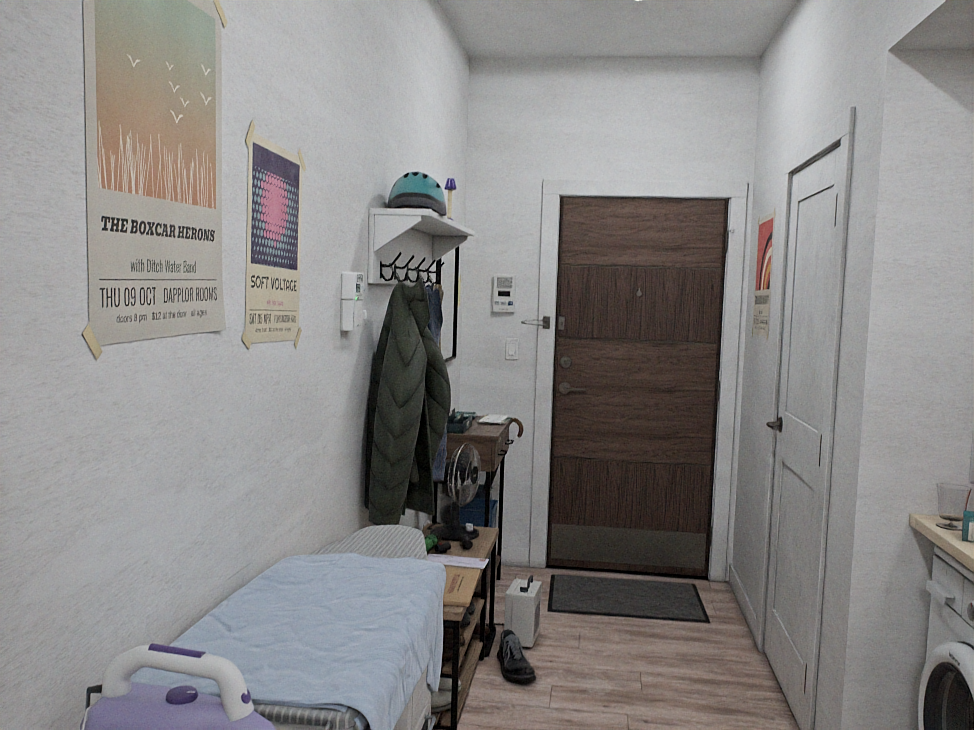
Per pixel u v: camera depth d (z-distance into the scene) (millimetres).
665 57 4324
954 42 2216
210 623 1525
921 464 2375
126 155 1316
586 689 3212
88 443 1255
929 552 2391
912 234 2330
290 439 2084
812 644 2748
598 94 4383
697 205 4363
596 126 4398
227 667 1119
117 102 1287
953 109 2291
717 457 4432
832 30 2891
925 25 2089
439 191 2793
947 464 2366
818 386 2911
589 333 4490
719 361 4432
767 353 3774
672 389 4455
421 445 2854
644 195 4376
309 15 2091
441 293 3404
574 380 4521
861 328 2429
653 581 4432
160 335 1444
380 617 1579
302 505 2191
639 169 4386
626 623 3870
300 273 2105
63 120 1166
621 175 4400
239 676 1124
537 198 4468
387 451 2583
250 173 1780
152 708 1115
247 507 1843
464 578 3000
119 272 1313
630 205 4409
